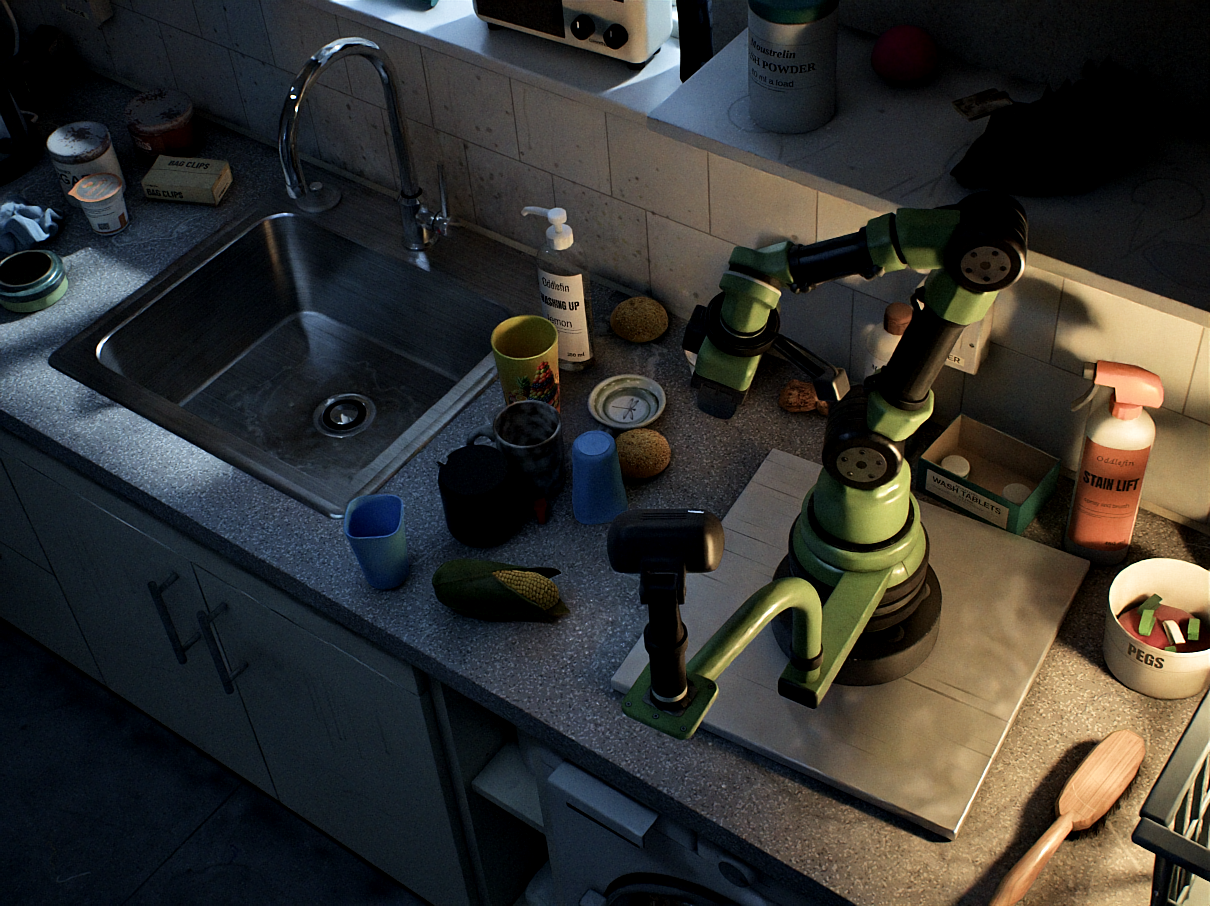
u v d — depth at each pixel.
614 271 2.200
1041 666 1.729
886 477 1.556
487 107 2.152
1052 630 1.740
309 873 2.656
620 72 2.017
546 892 2.372
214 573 2.147
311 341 2.445
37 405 2.134
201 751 2.840
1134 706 1.686
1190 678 1.657
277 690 2.274
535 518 1.930
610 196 2.111
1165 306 1.396
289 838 2.705
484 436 2.033
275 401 2.358
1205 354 1.696
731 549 1.851
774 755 1.661
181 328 2.323
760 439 1.994
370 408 2.331
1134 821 1.594
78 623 2.638
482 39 2.094
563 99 2.052
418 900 2.608
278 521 1.957
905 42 1.606
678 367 2.095
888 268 1.403
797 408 2.006
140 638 2.496
